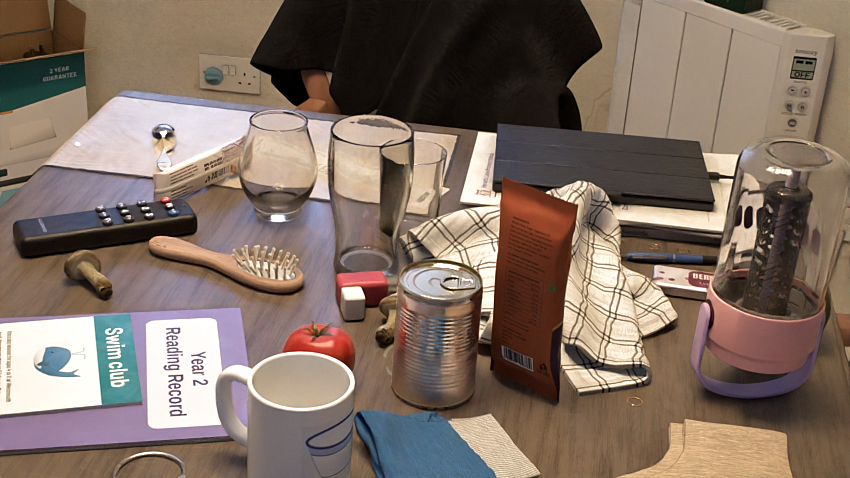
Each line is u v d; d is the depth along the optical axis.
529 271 1.111
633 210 1.480
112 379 1.139
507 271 1.127
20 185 2.968
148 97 1.757
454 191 1.550
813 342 1.137
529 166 1.532
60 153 1.574
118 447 1.067
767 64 2.421
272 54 2.015
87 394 1.117
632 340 1.235
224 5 3.013
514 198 1.109
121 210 1.391
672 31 2.581
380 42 2.003
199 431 1.086
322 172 1.570
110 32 3.076
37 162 2.970
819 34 2.363
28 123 2.919
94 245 1.364
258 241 1.406
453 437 1.094
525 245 1.104
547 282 1.103
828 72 2.403
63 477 1.030
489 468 1.060
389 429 1.072
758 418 1.163
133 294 1.289
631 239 1.465
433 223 1.367
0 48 2.994
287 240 1.412
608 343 1.233
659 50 2.619
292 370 1.039
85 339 1.194
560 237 1.083
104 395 1.117
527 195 1.102
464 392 1.148
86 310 1.257
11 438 1.062
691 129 2.603
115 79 3.128
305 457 0.984
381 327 1.229
